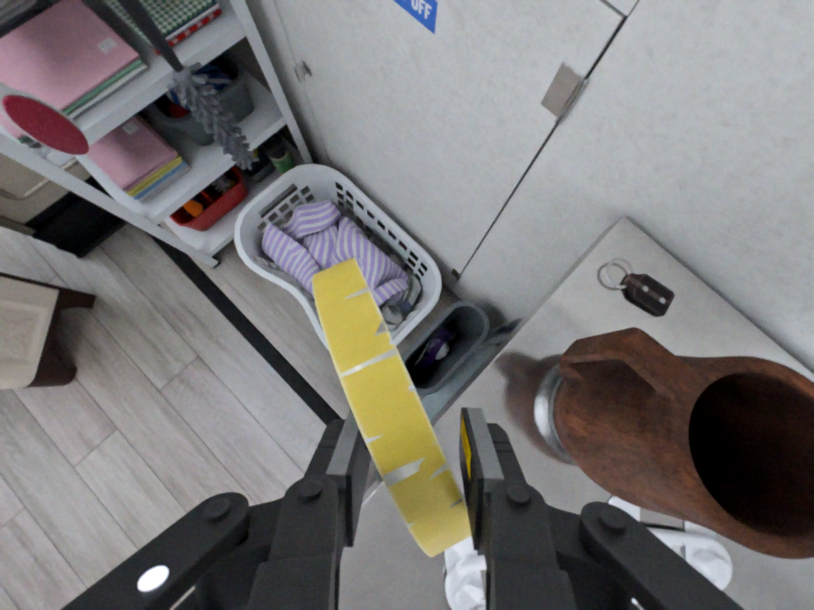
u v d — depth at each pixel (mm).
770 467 237
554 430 349
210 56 713
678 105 299
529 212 568
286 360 1178
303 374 1171
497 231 691
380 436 94
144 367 1297
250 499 1217
